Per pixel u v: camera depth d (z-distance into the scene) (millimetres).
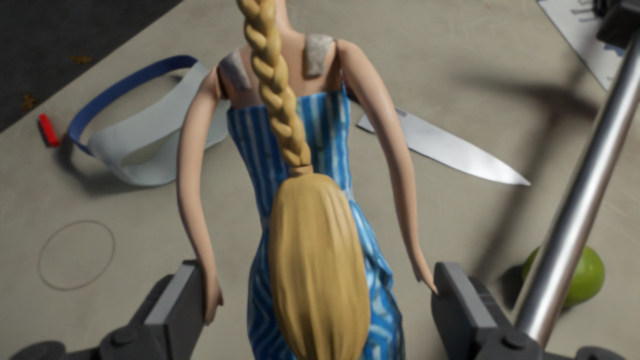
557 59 543
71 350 366
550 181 449
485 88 518
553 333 369
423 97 512
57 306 386
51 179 457
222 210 435
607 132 331
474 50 553
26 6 1776
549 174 453
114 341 100
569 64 538
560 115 495
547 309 264
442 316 135
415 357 360
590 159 320
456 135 482
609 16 405
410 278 396
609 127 333
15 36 1680
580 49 549
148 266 405
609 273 396
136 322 115
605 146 323
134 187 450
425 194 442
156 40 569
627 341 365
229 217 431
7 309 385
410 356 361
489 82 523
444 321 133
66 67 1586
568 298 344
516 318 267
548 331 260
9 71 1579
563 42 559
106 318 380
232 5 606
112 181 454
